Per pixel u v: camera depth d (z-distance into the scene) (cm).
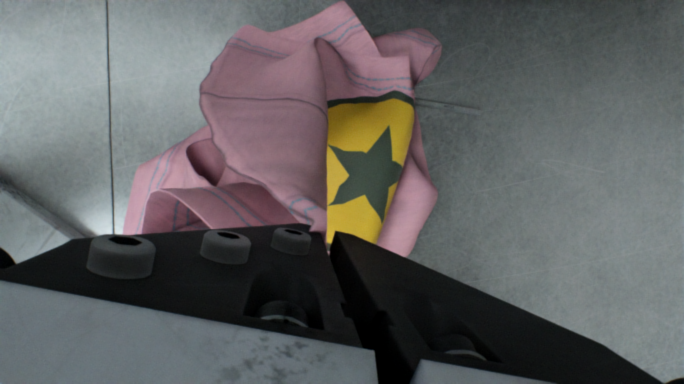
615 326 31.1
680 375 32.2
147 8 25.3
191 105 26.2
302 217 10.0
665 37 28.7
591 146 29.1
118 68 25.5
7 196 24.6
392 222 25.9
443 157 28.2
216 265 5.3
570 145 29.0
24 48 24.9
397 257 8.6
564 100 28.6
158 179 25.3
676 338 31.7
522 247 29.5
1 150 25.4
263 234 7.8
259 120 16.0
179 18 25.5
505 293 29.8
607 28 28.2
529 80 28.1
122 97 25.7
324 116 17.8
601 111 28.9
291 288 5.6
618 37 28.4
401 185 25.7
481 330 5.2
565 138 28.9
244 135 14.8
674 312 31.4
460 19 27.2
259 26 26.0
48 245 25.2
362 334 5.6
